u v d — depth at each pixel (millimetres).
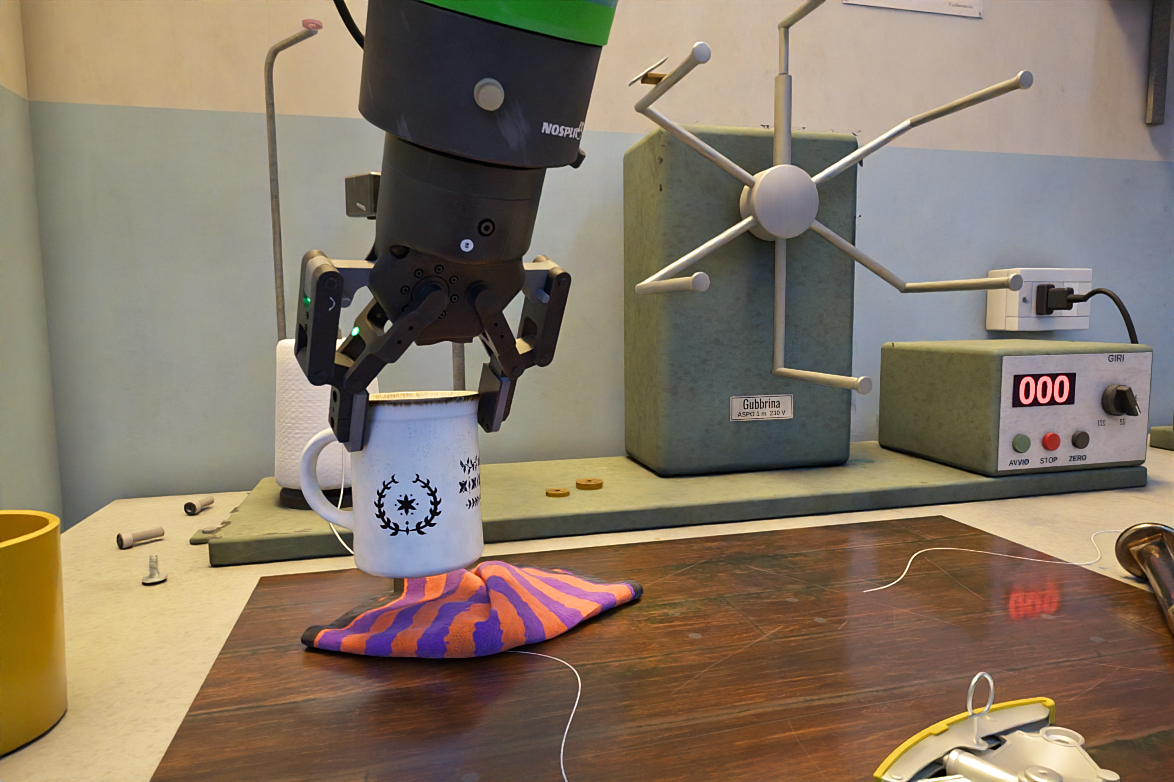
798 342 748
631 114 861
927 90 955
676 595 481
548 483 714
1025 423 717
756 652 400
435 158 307
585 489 685
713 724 330
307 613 458
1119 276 1061
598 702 350
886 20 931
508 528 599
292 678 376
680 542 593
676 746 314
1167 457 917
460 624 391
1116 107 1031
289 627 438
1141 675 370
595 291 870
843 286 755
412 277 346
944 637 416
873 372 975
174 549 591
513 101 287
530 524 603
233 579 522
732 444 741
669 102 871
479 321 382
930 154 965
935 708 341
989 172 990
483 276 368
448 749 313
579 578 491
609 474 751
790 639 415
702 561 547
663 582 505
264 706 349
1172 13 1040
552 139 306
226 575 530
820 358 756
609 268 872
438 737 322
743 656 395
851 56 923
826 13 909
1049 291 940
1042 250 1023
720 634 422
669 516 634
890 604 463
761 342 738
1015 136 995
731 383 734
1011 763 288
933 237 978
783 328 700
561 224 853
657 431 729
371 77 297
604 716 337
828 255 747
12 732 313
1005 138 991
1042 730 310
